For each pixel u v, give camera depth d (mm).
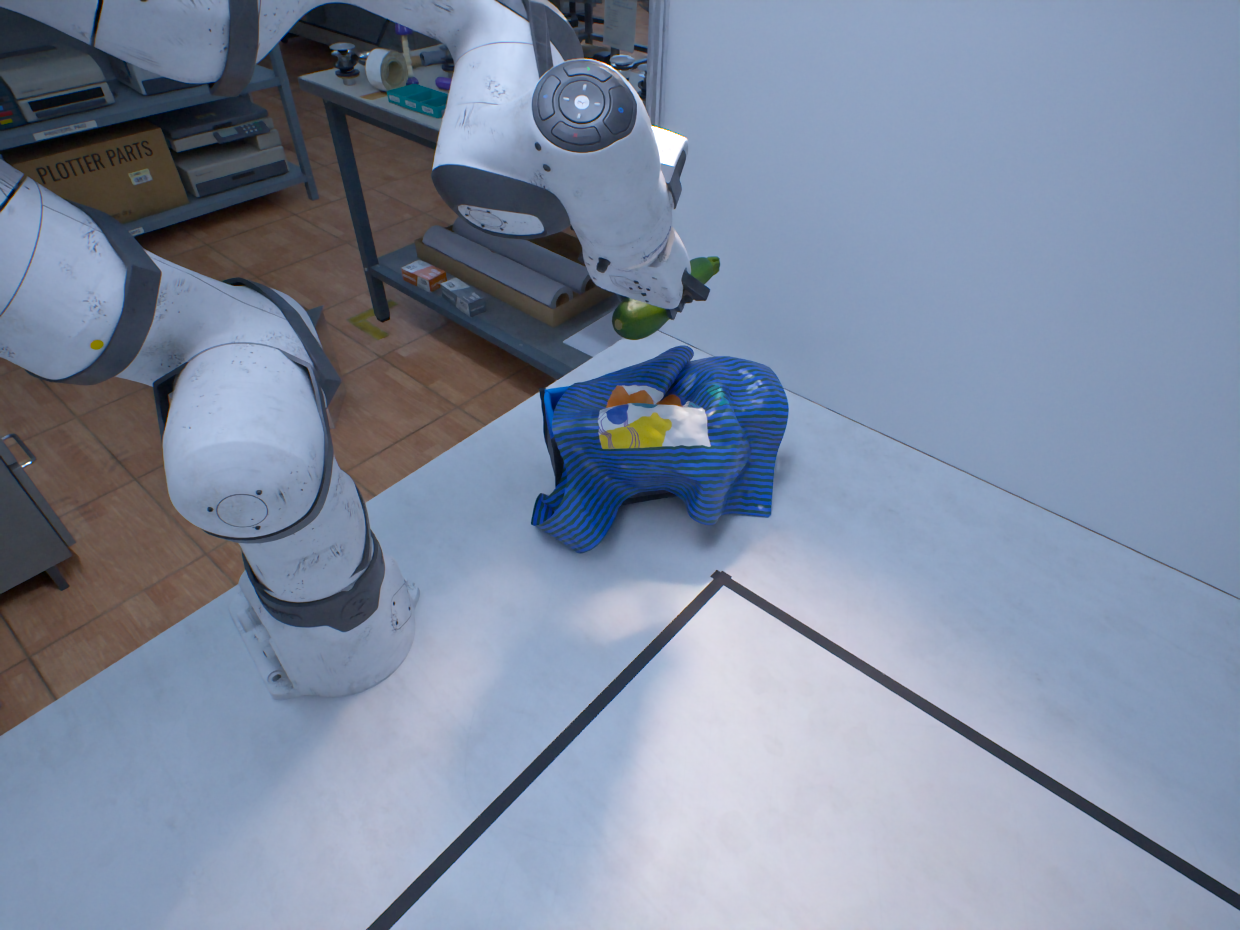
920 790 712
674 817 689
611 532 950
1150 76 696
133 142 2804
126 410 2245
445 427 2218
